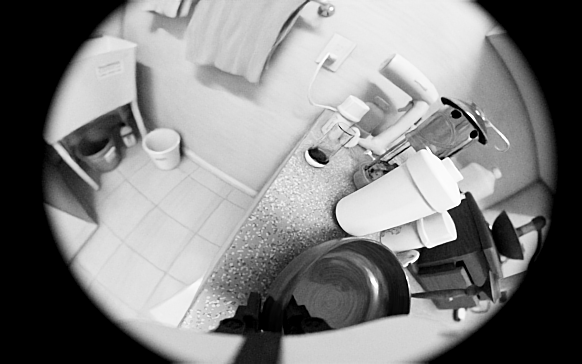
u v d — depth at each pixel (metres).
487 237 0.106
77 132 0.434
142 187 0.708
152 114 0.801
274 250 0.130
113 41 0.273
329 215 0.188
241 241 0.122
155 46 0.407
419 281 0.169
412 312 0.126
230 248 0.113
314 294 0.104
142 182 0.724
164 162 0.773
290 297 0.064
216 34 0.294
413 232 0.158
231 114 0.610
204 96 0.575
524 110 0.170
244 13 0.242
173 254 0.597
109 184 0.572
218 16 0.244
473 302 0.086
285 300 0.062
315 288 0.108
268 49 0.310
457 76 0.248
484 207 0.483
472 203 0.185
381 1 0.186
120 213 0.540
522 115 0.184
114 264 0.359
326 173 0.238
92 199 0.452
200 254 0.679
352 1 0.209
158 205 0.713
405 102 0.371
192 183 0.922
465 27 0.139
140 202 0.654
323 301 0.102
